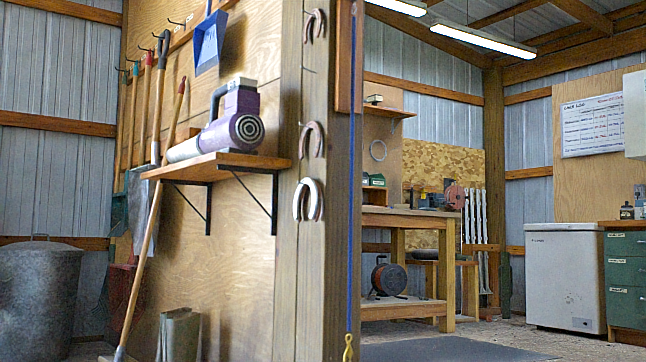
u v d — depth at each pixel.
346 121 1.786
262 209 2.052
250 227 2.119
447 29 4.542
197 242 2.535
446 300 4.345
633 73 4.361
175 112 2.719
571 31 5.273
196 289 2.504
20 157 3.576
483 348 3.715
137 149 3.216
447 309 4.337
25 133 3.601
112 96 3.908
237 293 2.168
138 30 3.589
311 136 1.812
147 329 3.012
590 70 5.214
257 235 2.069
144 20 3.493
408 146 5.293
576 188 5.019
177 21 2.982
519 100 5.752
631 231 4.000
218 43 2.263
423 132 5.492
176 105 2.727
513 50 4.987
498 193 5.752
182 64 2.872
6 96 3.560
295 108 1.909
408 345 3.755
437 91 5.581
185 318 2.170
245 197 2.173
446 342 3.906
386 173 4.947
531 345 3.890
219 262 2.325
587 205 4.924
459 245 5.565
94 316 3.433
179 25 2.827
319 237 1.732
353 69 1.766
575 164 5.044
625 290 4.005
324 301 1.692
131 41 3.709
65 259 3.102
